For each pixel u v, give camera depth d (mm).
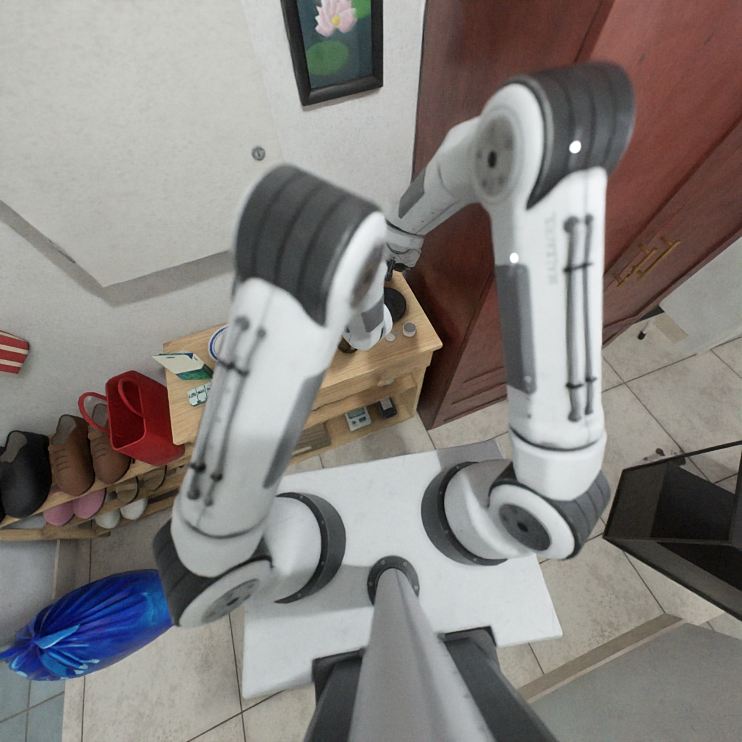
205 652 1349
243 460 287
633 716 963
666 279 1078
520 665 1292
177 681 1315
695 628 1213
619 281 852
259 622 534
